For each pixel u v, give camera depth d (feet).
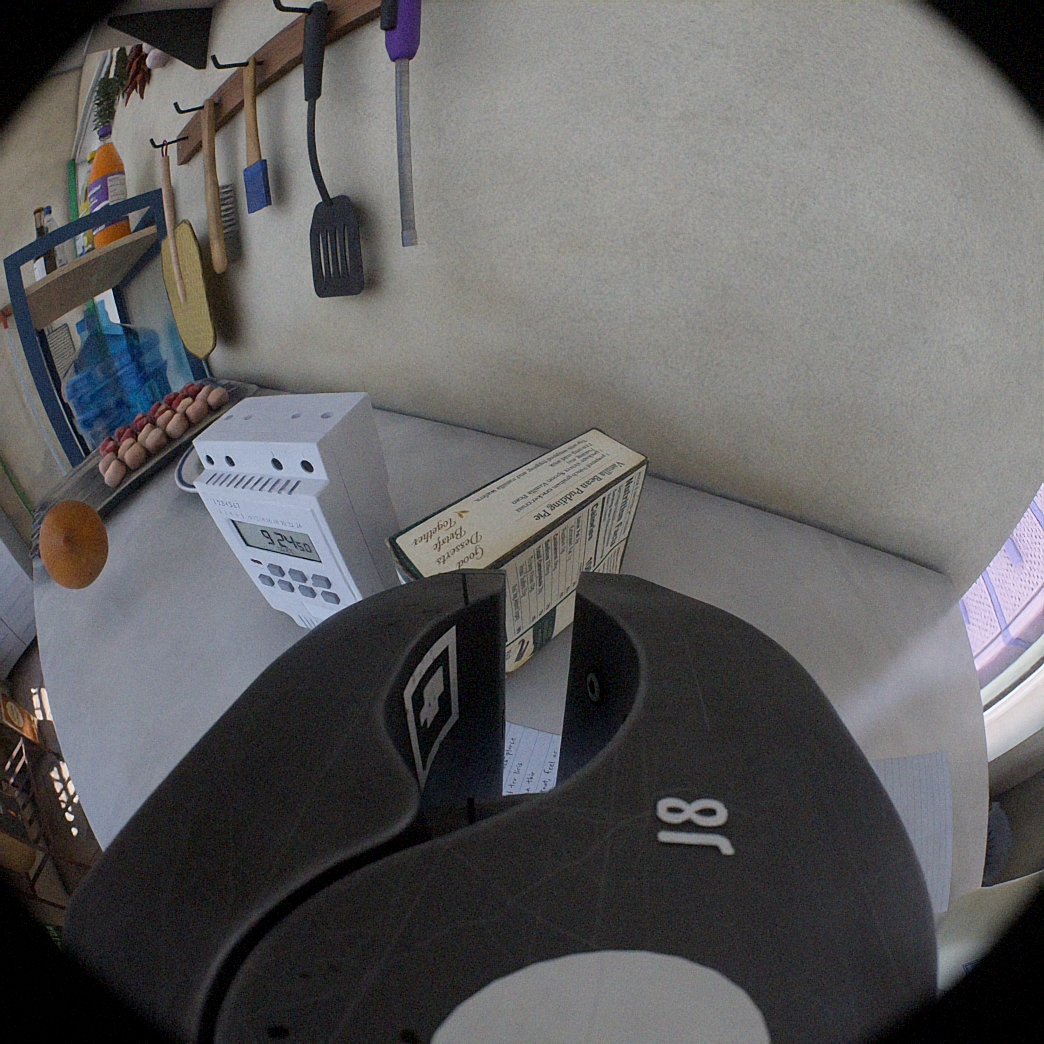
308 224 0.960
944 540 0.645
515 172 0.673
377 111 0.633
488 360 1.039
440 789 0.185
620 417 0.972
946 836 0.192
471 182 0.723
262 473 0.426
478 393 1.125
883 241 0.408
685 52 0.337
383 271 0.985
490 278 0.880
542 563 0.457
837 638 0.585
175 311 1.348
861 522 0.783
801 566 0.735
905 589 0.645
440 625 0.186
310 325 1.251
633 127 0.511
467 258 0.866
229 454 0.414
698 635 0.167
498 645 0.258
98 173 0.615
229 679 0.534
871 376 0.589
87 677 0.435
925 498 0.637
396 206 0.829
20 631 2.056
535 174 0.662
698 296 0.699
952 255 0.315
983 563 0.577
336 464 0.425
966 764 0.277
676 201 0.588
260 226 1.031
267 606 0.669
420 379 1.188
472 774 0.238
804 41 0.192
